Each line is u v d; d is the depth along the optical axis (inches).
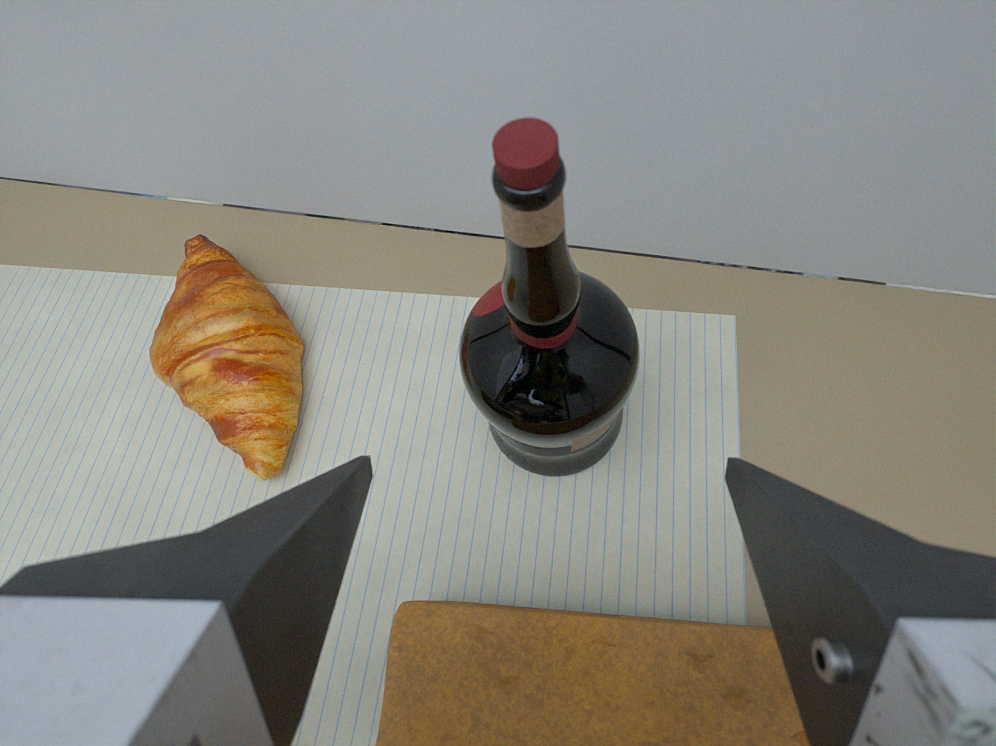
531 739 6.47
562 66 7.59
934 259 9.54
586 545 8.98
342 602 8.95
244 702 3.07
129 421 10.60
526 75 7.84
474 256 11.44
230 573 3.18
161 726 2.41
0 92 10.58
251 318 9.64
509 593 8.79
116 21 8.46
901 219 8.86
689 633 6.76
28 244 12.64
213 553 3.40
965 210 8.44
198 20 8.13
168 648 2.62
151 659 2.57
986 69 6.48
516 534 9.14
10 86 10.36
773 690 6.44
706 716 6.37
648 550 8.87
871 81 6.90
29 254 12.52
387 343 10.79
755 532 4.39
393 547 9.23
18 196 13.28
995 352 9.68
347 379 10.55
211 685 2.77
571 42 7.24
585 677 6.66
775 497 4.11
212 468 10.07
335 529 4.40
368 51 8.02
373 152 9.97
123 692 2.42
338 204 11.68
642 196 9.59
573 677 6.69
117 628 2.73
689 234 10.26
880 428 9.33
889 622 2.72
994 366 9.58
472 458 9.72
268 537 3.61
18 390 11.09
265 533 3.66
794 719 6.31
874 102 7.14
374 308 11.13
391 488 9.63
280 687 3.47
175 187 12.37
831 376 9.76
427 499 9.50
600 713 6.52
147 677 2.48
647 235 10.53
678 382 9.95
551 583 8.80
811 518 3.75
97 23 8.57
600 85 7.74
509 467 9.60
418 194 10.82
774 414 9.58
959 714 2.26
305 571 3.84
